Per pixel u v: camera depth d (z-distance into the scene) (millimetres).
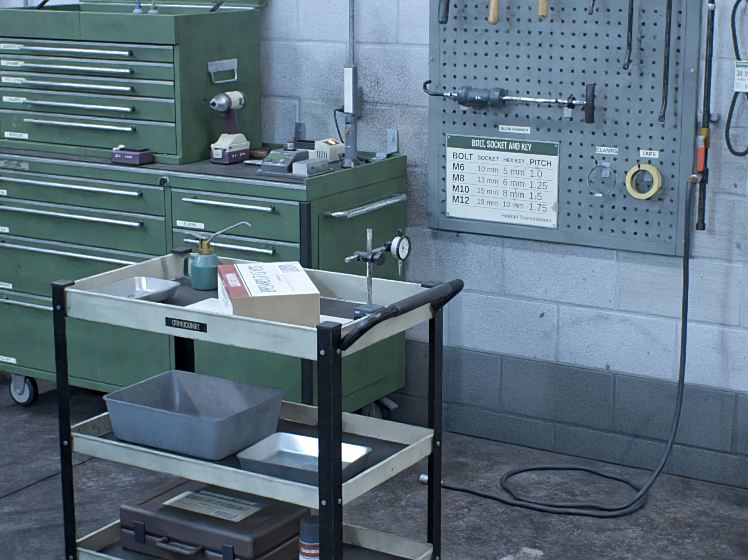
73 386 5730
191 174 4765
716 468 4707
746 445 4640
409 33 4984
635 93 4583
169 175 4812
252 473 3363
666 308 4692
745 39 4400
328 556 3287
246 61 5151
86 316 3542
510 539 4284
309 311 3407
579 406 4919
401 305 3232
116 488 4679
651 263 4689
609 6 4573
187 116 4910
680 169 4554
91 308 3529
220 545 3628
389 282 3636
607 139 4660
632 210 4662
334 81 5175
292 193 4575
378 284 3654
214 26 4977
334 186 4677
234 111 4930
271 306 3387
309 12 5174
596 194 4664
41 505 4541
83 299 3537
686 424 4732
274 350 3267
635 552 4194
